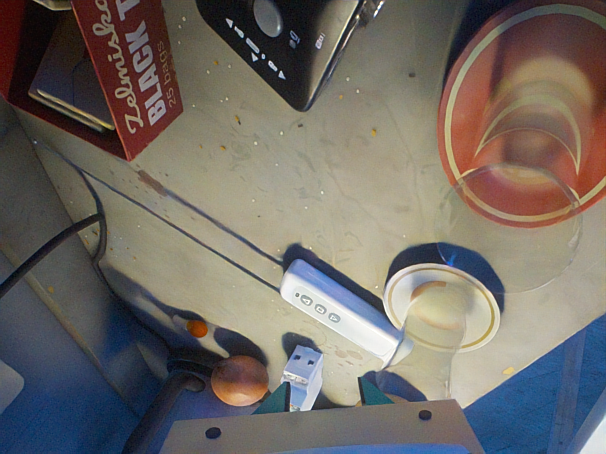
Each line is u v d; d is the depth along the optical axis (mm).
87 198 364
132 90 215
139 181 326
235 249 364
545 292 300
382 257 319
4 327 405
